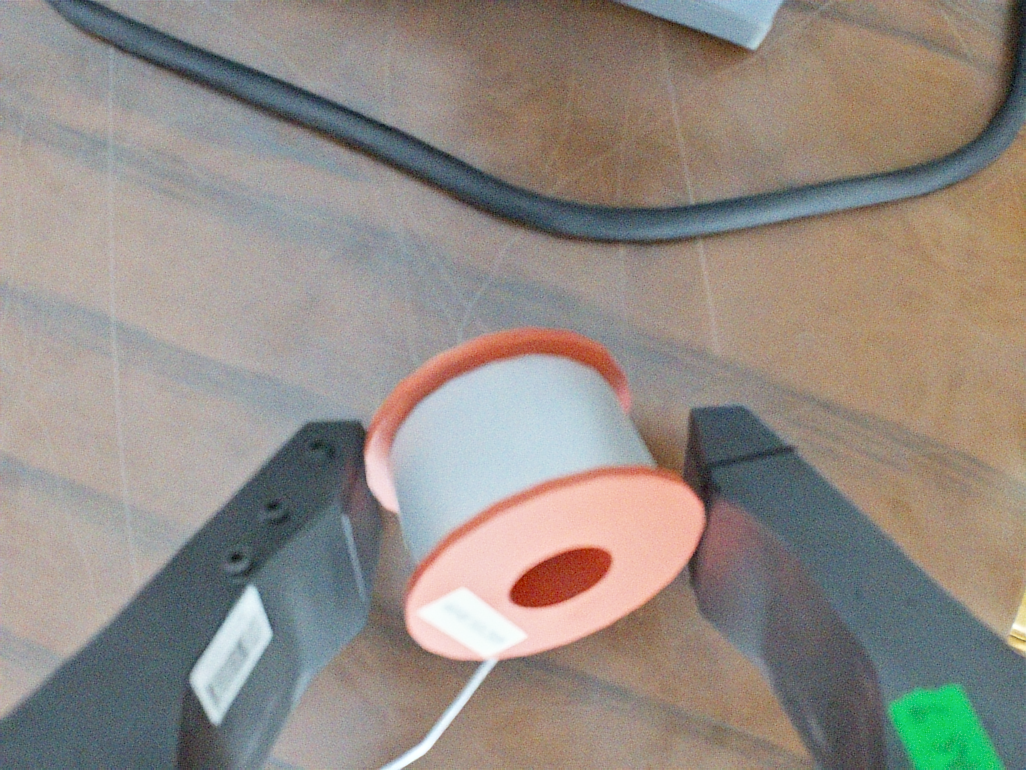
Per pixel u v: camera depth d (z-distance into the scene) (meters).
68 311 0.143
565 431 0.103
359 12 0.151
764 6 0.137
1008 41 0.158
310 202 0.147
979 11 0.158
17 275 0.143
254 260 0.145
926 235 0.152
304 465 0.114
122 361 0.142
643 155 0.151
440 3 0.152
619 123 0.151
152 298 0.144
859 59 0.155
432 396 0.111
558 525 0.098
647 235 0.145
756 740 0.142
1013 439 0.150
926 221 0.153
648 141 0.151
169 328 0.143
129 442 0.141
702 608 0.117
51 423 0.141
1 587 0.137
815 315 0.150
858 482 0.147
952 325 0.151
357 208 0.147
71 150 0.145
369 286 0.146
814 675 0.093
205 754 0.084
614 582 0.115
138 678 0.082
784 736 0.142
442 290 0.146
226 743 0.090
